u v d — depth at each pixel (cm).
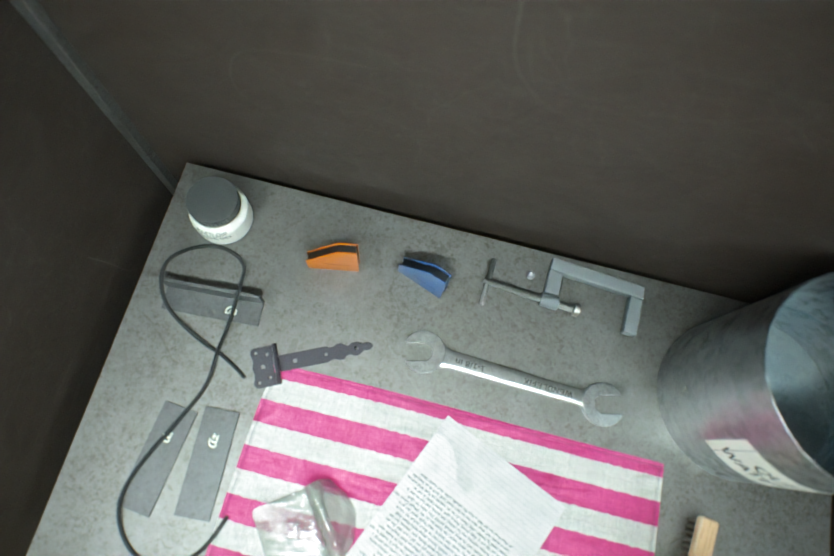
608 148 64.1
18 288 75.8
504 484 81.0
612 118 58.9
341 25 55.8
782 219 68.9
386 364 85.3
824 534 81.2
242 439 81.4
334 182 91.2
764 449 64.5
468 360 85.1
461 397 84.4
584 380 85.9
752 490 82.5
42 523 77.2
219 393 83.0
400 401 83.7
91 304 93.7
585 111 58.9
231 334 85.5
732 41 46.0
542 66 54.2
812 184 61.0
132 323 85.3
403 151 76.2
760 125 54.4
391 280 89.0
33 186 73.8
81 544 76.7
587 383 85.8
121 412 81.7
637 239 83.7
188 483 78.8
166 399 82.5
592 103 57.5
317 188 95.2
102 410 81.6
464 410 83.9
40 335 82.8
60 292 84.9
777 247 75.7
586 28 48.5
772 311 63.9
